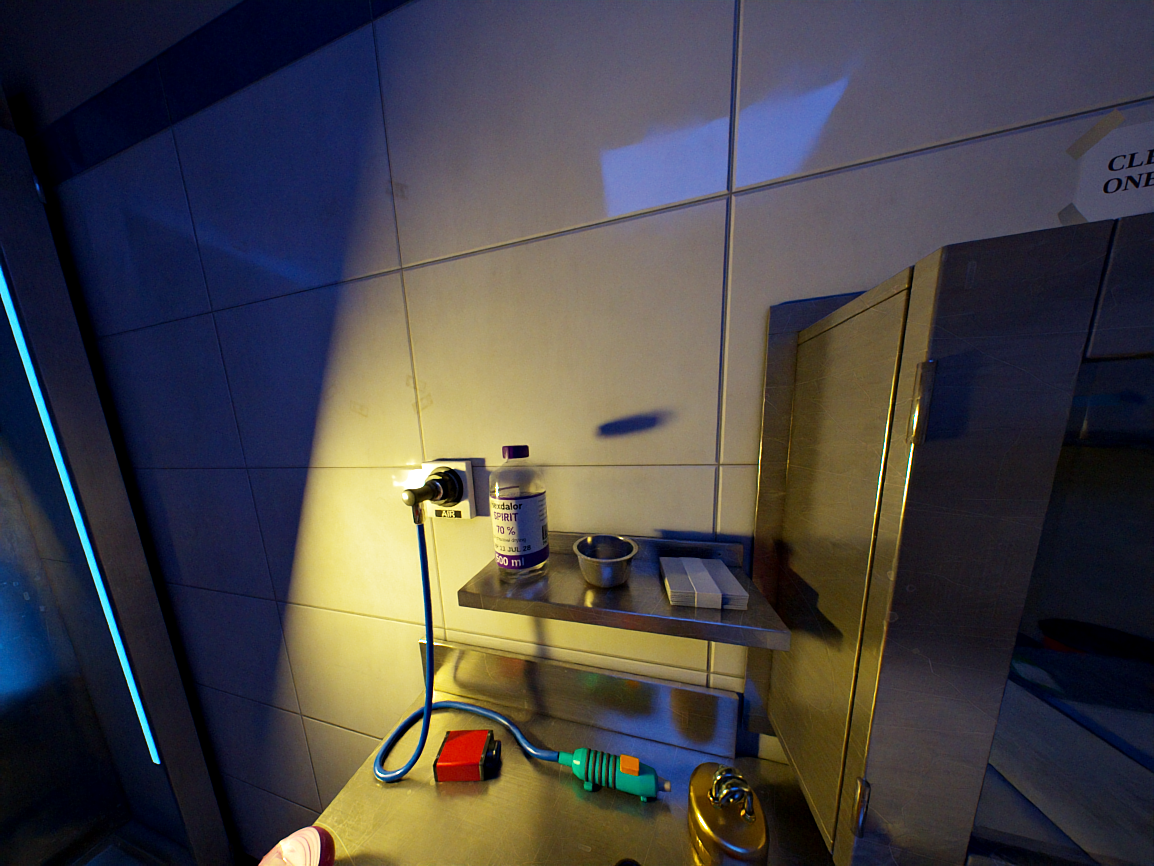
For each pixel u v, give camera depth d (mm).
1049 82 229
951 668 184
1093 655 422
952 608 179
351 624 548
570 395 368
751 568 346
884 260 271
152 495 648
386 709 562
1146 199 225
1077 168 232
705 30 277
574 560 373
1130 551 424
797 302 293
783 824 315
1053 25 224
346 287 428
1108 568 444
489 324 381
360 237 408
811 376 271
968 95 241
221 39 414
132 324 569
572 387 366
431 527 461
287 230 438
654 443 352
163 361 563
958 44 238
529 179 339
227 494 579
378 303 418
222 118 435
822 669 255
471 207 362
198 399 555
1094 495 458
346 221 410
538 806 338
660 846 302
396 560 491
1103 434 449
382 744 413
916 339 169
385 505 478
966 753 190
